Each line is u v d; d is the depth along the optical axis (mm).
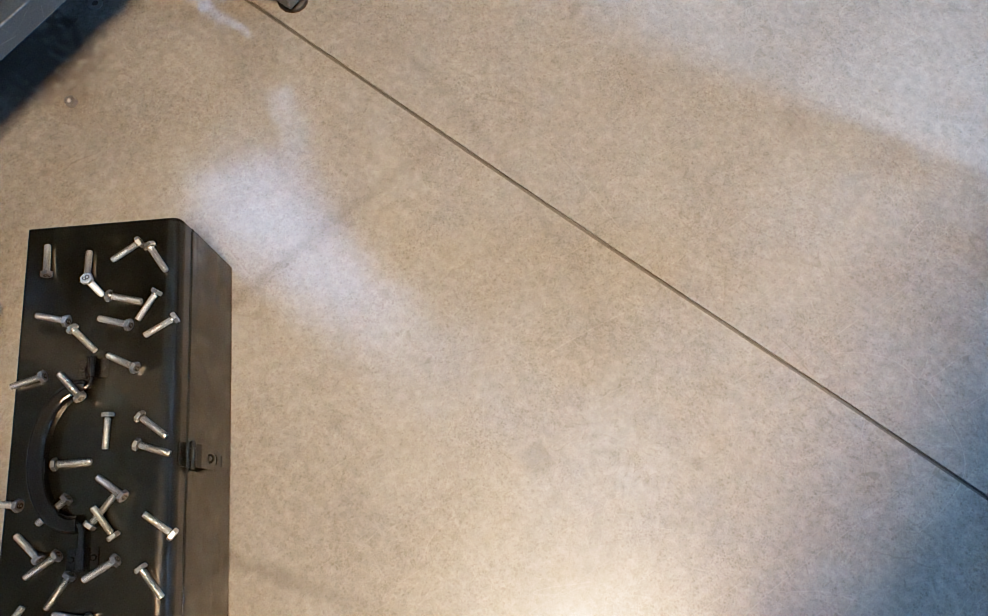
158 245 750
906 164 953
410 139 960
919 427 862
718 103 976
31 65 983
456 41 1000
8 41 791
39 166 945
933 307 901
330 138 959
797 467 848
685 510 834
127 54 990
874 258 918
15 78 979
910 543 827
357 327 890
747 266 914
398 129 963
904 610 808
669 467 847
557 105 975
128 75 982
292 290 902
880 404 869
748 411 865
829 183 946
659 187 943
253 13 1009
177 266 749
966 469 849
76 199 933
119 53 991
